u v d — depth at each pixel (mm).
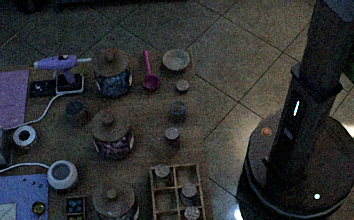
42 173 1458
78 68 1673
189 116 1561
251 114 2626
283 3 3074
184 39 2917
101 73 1504
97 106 1587
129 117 1562
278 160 2049
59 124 1552
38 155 1492
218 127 2586
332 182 2118
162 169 1370
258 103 2663
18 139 1484
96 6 3083
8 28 3006
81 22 3011
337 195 2083
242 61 2821
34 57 2867
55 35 2958
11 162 1475
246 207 2340
